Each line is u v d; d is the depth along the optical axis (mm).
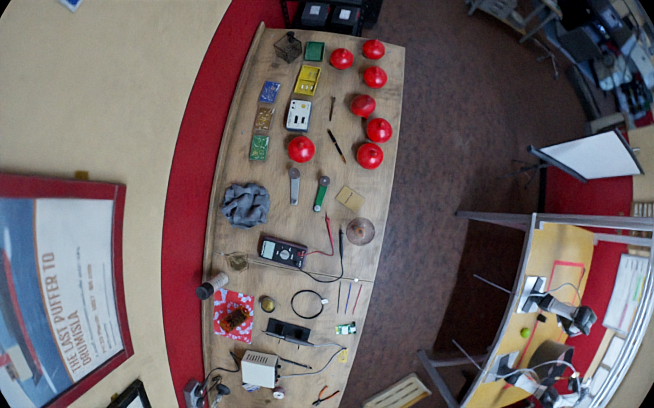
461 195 1714
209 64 568
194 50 471
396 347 1714
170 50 382
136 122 360
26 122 98
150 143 424
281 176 834
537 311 840
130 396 286
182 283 648
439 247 1714
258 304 834
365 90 834
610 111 1714
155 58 347
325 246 834
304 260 806
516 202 1714
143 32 276
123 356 310
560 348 664
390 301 1714
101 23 166
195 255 730
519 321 840
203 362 793
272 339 834
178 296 622
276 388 831
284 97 834
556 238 840
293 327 828
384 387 1714
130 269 399
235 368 834
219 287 750
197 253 744
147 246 464
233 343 834
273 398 834
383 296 1714
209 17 465
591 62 1604
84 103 210
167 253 557
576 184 1199
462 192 1714
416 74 1714
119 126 314
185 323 663
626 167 523
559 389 704
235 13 583
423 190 1714
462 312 1714
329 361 832
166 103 441
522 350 840
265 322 834
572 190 1248
